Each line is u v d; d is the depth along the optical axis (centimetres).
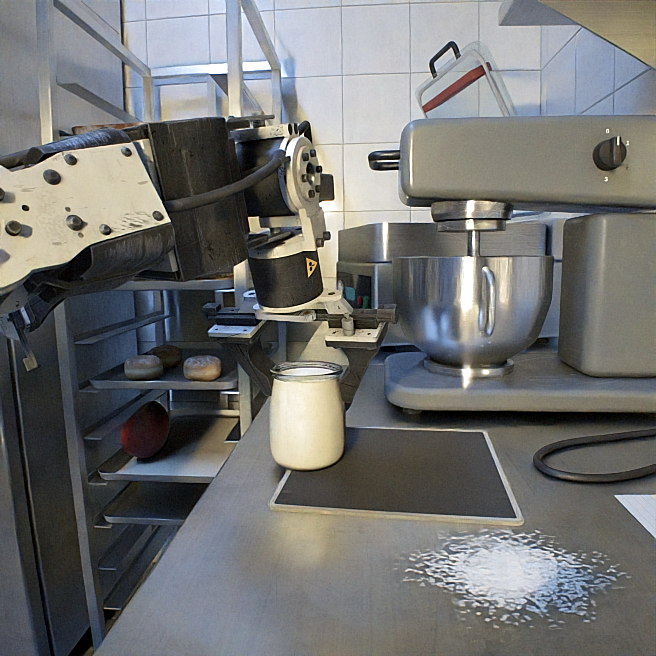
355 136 145.8
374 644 24.0
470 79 96.4
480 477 41.6
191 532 34.4
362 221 149.1
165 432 116.5
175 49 146.3
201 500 39.1
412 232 92.7
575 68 115.5
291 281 37.7
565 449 47.8
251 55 144.8
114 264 23.8
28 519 104.4
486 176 57.8
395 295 65.0
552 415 57.9
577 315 62.9
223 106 147.6
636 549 31.0
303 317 38.8
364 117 144.8
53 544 112.7
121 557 113.4
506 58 139.2
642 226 57.0
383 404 63.7
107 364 139.4
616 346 59.3
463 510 36.3
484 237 95.7
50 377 113.3
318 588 28.4
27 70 103.6
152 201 24.5
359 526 35.0
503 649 23.4
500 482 40.6
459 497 38.3
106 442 138.2
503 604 26.6
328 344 39.5
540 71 139.0
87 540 105.7
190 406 162.0
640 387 55.9
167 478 106.0
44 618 110.0
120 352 147.0
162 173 26.3
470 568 29.8
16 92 100.4
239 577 29.4
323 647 23.9
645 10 68.7
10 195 19.5
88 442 129.0
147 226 23.9
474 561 30.5
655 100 82.6
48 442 112.1
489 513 35.7
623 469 42.8
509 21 79.8
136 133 25.6
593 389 55.7
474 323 57.3
